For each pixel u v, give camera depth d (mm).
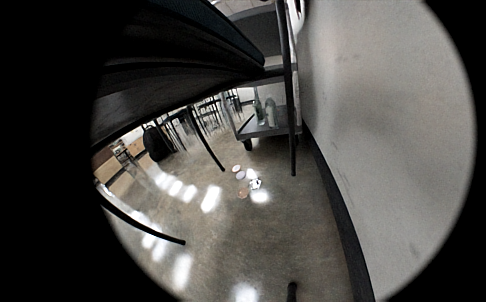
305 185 345
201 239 140
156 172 411
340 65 144
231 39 56
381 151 87
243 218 241
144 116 78
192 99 219
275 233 196
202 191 331
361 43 72
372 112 99
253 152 596
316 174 383
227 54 65
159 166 495
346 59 120
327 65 195
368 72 85
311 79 353
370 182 104
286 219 236
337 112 207
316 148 431
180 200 257
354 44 85
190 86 108
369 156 112
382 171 83
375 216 75
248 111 1905
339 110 196
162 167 484
